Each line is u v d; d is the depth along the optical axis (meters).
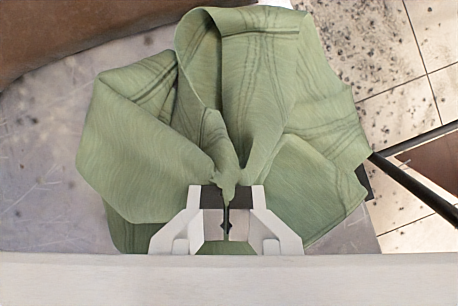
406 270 0.117
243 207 0.154
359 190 0.240
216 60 0.234
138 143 0.201
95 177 0.223
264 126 0.193
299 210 0.234
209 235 0.161
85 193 0.260
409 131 1.105
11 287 0.109
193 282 0.113
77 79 0.242
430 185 1.144
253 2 0.221
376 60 1.059
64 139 0.251
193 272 0.116
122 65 0.240
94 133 0.222
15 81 0.242
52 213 0.264
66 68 0.240
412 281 0.113
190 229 0.148
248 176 0.176
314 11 1.030
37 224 0.266
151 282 0.113
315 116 0.238
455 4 1.017
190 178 0.183
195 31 0.226
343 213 0.233
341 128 0.244
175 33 0.215
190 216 0.149
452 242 1.188
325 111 0.241
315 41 0.235
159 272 0.116
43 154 0.254
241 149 0.196
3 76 0.222
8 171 0.257
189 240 0.150
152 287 0.111
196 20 0.220
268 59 0.217
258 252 0.157
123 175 0.215
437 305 0.106
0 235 0.268
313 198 0.238
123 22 0.211
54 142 0.252
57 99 0.245
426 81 1.070
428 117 1.095
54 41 0.213
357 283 0.113
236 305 0.107
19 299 0.106
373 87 1.077
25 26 0.209
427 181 1.141
